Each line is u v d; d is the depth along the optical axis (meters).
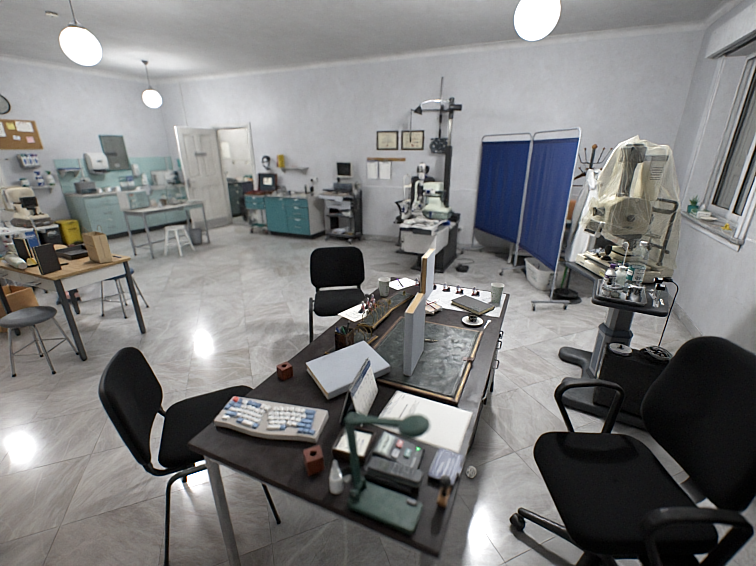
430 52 5.430
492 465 1.975
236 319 3.672
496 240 5.976
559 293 4.183
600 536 1.119
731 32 3.199
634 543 1.097
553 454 1.432
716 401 1.171
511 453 2.053
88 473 1.926
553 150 3.788
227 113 7.316
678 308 3.723
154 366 2.879
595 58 4.690
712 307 3.083
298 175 7.117
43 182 6.195
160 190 7.661
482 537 1.608
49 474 1.920
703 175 3.896
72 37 2.912
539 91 5.056
